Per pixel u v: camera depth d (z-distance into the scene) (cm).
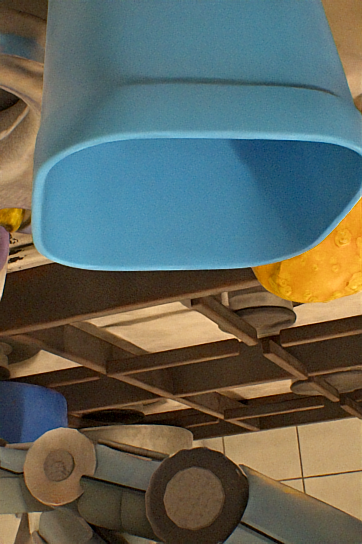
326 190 17.7
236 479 18.2
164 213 19.7
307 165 18.6
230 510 17.9
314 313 68.9
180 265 19.4
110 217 19.3
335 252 30.8
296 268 31.3
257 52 14.5
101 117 13.6
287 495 18.0
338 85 15.0
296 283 31.6
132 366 63.6
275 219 19.5
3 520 97.9
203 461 18.5
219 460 18.4
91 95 13.8
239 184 20.0
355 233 30.6
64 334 59.2
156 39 14.3
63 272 52.5
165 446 85.9
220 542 17.7
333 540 16.8
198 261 19.5
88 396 79.4
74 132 13.7
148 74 13.9
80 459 19.5
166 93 13.7
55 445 19.8
